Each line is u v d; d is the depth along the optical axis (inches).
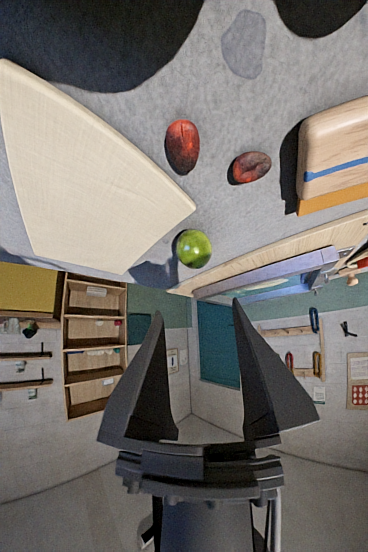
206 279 15.63
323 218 5.98
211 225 7.65
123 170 3.70
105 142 2.71
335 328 44.23
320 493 26.80
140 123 2.70
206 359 105.44
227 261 12.41
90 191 4.10
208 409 95.88
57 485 33.97
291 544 16.65
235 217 6.97
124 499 37.51
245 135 3.08
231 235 8.61
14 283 27.50
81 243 6.95
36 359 38.23
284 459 48.98
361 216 4.54
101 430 2.05
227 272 13.82
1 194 2.74
